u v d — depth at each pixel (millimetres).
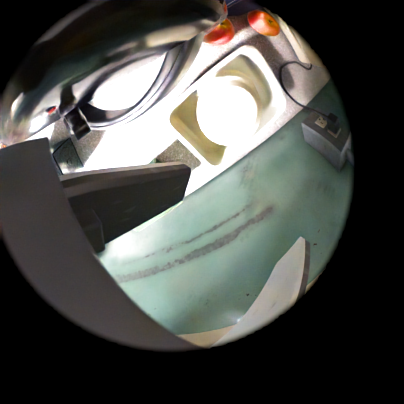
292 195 207
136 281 287
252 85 208
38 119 62
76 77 51
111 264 379
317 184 176
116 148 308
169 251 303
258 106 221
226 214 281
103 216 51
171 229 345
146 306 221
